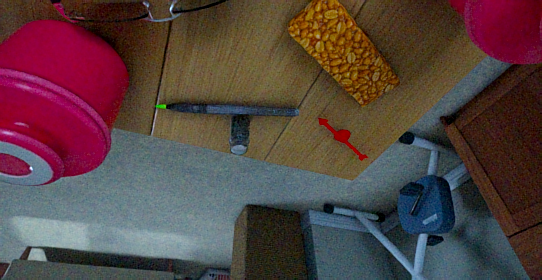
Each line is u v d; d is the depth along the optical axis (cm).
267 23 24.7
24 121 18.9
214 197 188.3
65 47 21.3
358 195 194.7
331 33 24.1
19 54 19.4
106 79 23.0
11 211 189.7
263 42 26.0
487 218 154.1
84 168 23.4
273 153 37.6
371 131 35.3
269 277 169.9
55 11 23.2
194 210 199.5
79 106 19.8
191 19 24.2
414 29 25.7
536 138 101.9
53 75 19.4
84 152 21.8
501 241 145.5
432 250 179.1
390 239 211.9
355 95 29.1
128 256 252.9
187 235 227.6
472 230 159.8
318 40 24.4
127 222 207.7
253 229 185.9
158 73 27.9
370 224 187.6
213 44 25.9
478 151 119.9
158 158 156.7
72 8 23.1
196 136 34.6
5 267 249.1
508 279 139.0
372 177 179.5
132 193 180.6
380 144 37.2
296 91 30.3
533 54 17.3
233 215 207.2
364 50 25.4
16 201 181.3
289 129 34.4
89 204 187.7
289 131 34.7
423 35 26.2
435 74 29.5
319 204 201.2
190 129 33.7
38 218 197.9
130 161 157.5
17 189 171.9
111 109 23.2
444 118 141.1
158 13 23.7
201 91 29.7
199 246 244.1
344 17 23.2
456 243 166.3
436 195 143.9
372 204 204.6
